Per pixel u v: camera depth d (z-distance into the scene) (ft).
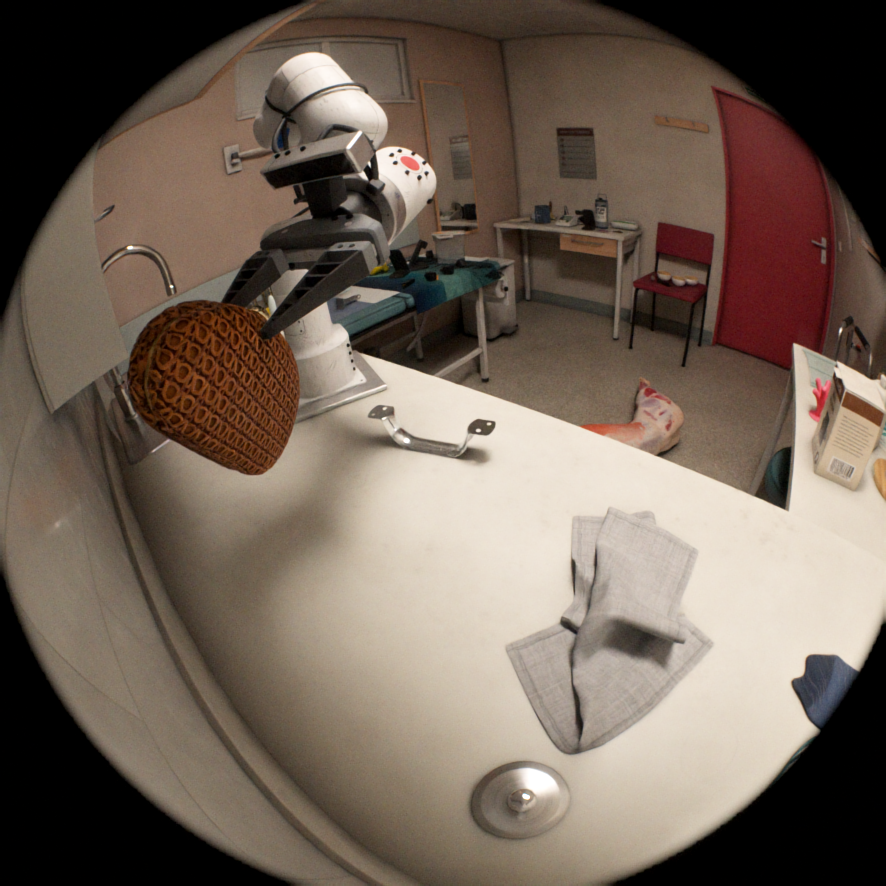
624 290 9.595
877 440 1.811
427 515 1.447
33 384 0.675
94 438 1.555
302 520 1.481
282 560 1.334
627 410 6.861
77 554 0.574
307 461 1.763
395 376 2.290
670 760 0.677
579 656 0.937
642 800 0.607
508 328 9.697
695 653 0.895
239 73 3.767
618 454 1.587
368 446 1.802
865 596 0.774
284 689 0.955
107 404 1.415
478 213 9.138
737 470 5.357
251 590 1.235
